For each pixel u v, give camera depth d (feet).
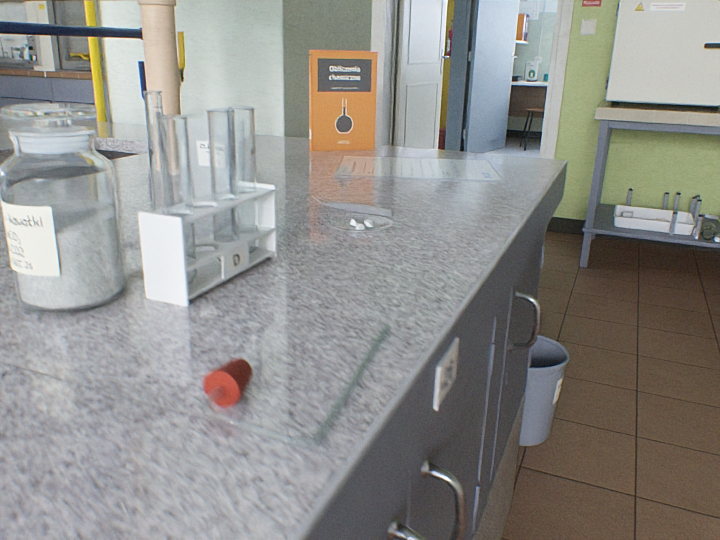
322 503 1.034
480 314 2.123
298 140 5.070
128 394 1.340
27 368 1.435
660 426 6.504
